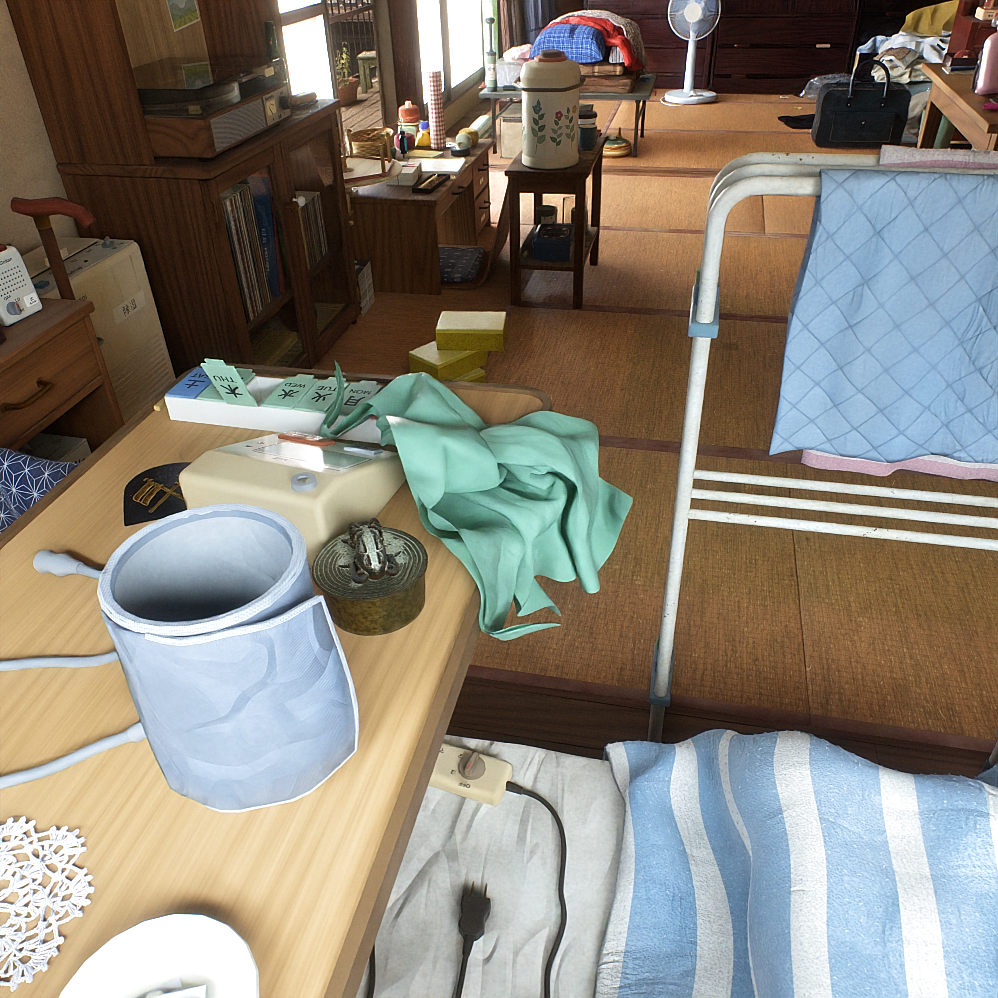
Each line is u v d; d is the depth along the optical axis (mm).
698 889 798
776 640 1635
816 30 5669
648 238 3545
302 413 799
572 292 3090
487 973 762
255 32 2432
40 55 1826
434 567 648
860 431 963
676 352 2665
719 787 871
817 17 5629
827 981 602
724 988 733
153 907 433
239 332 2121
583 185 2713
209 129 1879
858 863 676
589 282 3164
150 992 394
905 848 686
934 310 861
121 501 731
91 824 474
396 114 4436
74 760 502
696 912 783
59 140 1929
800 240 3475
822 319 906
